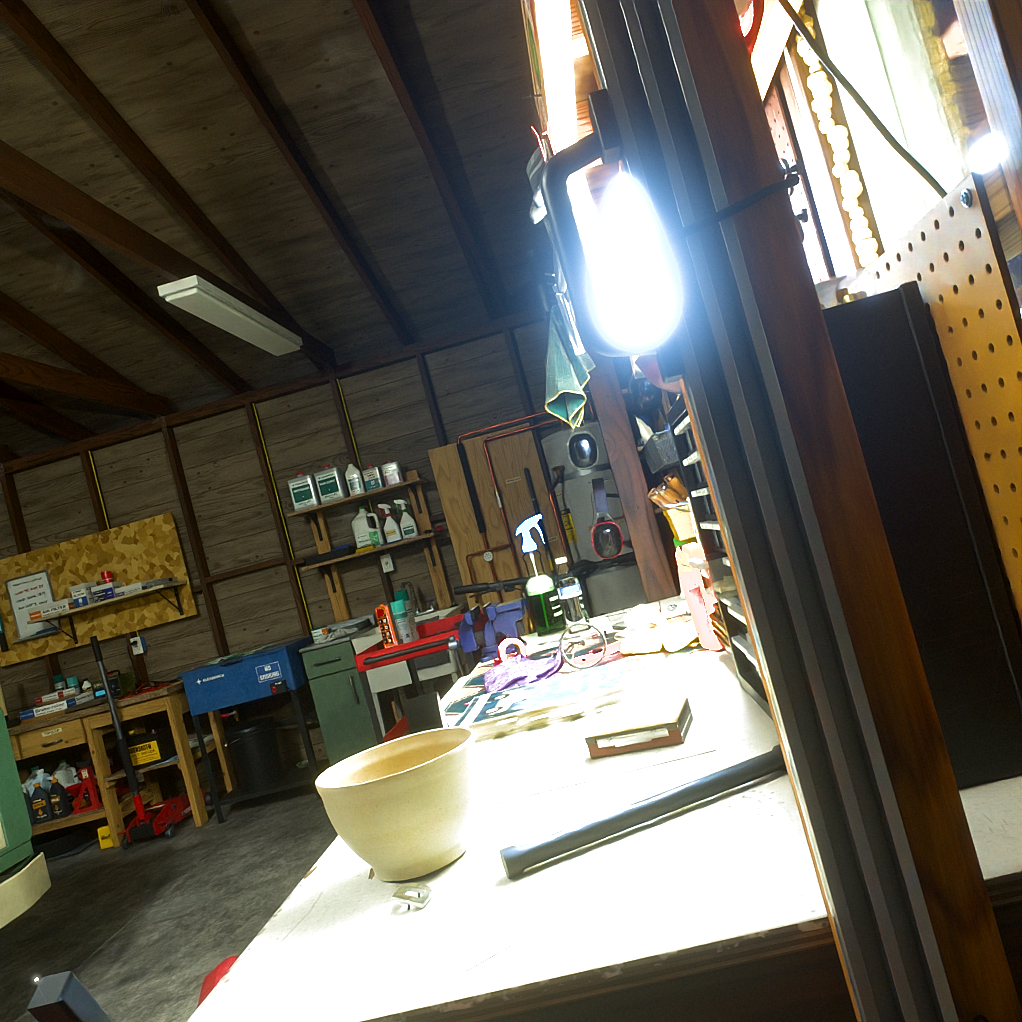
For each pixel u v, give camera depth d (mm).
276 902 3310
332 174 4091
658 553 2374
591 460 2358
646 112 490
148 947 3196
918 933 460
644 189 477
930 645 646
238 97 3550
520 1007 534
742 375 486
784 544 467
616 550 2348
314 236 4484
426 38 3492
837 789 469
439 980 566
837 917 462
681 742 944
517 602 2083
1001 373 569
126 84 3369
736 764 773
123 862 4538
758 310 491
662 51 493
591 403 5043
